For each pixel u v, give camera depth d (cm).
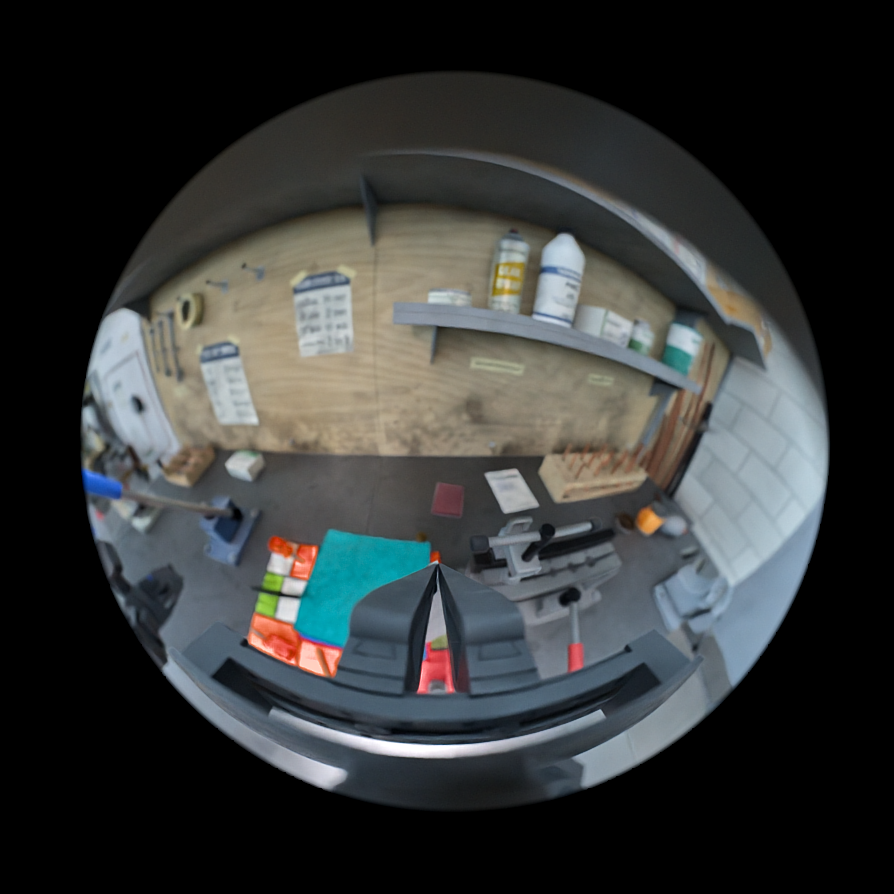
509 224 31.4
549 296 32.8
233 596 21.2
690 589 22.2
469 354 49.8
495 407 59.4
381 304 40.2
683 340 37.9
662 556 37.8
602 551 29.0
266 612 22.0
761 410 38.4
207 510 22.7
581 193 15.0
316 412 53.0
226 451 53.5
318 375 47.2
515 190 19.5
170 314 20.3
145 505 18.8
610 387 59.1
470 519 48.8
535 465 68.2
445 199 25.5
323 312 38.5
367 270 35.0
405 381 51.9
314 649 20.1
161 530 20.7
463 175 17.0
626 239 22.6
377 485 54.3
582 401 61.3
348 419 55.9
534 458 71.3
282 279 31.1
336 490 50.6
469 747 12.4
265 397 47.2
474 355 50.1
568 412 63.2
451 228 31.6
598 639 24.3
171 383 33.2
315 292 35.3
